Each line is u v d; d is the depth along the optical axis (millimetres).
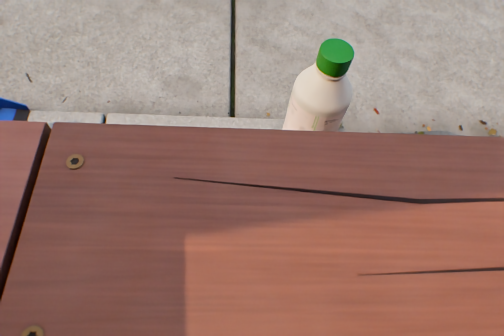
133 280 171
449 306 177
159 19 851
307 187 201
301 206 196
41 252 174
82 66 766
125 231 182
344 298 175
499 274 186
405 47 870
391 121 760
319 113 520
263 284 175
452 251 190
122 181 195
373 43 868
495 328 173
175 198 192
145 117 692
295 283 176
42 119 672
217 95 757
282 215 192
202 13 872
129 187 193
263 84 781
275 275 177
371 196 201
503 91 826
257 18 878
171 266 175
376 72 823
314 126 545
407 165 213
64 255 174
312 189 201
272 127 704
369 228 193
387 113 769
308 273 179
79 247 176
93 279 170
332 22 892
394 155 216
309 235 188
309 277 178
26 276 168
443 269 185
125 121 684
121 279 171
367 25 897
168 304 167
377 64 836
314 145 215
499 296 181
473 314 176
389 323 171
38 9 835
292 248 184
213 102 747
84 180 193
